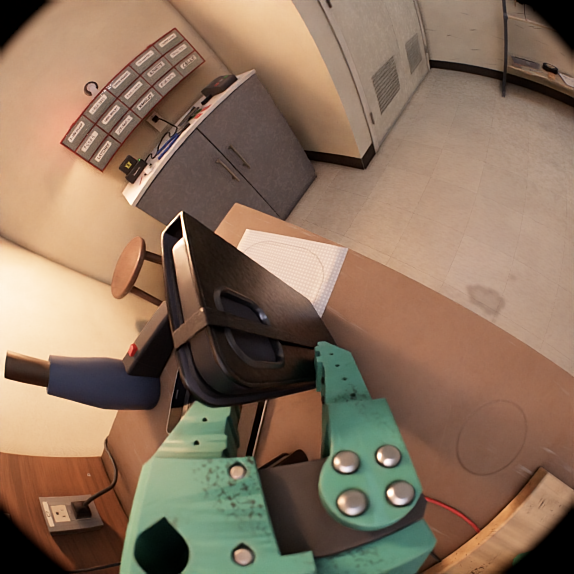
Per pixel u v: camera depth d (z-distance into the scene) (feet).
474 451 0.336
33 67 0.927
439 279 3.032
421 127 4.089
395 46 3.104
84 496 0.592
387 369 0.542
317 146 4.674
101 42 1.519
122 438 0.968
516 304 2.252
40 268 2.313
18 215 1.947
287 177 4.335
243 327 0.240
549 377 0.289
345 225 4.194
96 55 1.624
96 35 1.364
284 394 0.319
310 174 4.751
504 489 0.232
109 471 0.948
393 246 3.592
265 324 0.317
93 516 0.512
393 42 2.995
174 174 2.786
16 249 1.995
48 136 1.832
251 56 2.814
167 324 0.892
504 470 0.262
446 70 4.296
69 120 1.977
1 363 0.857
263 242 0.916
